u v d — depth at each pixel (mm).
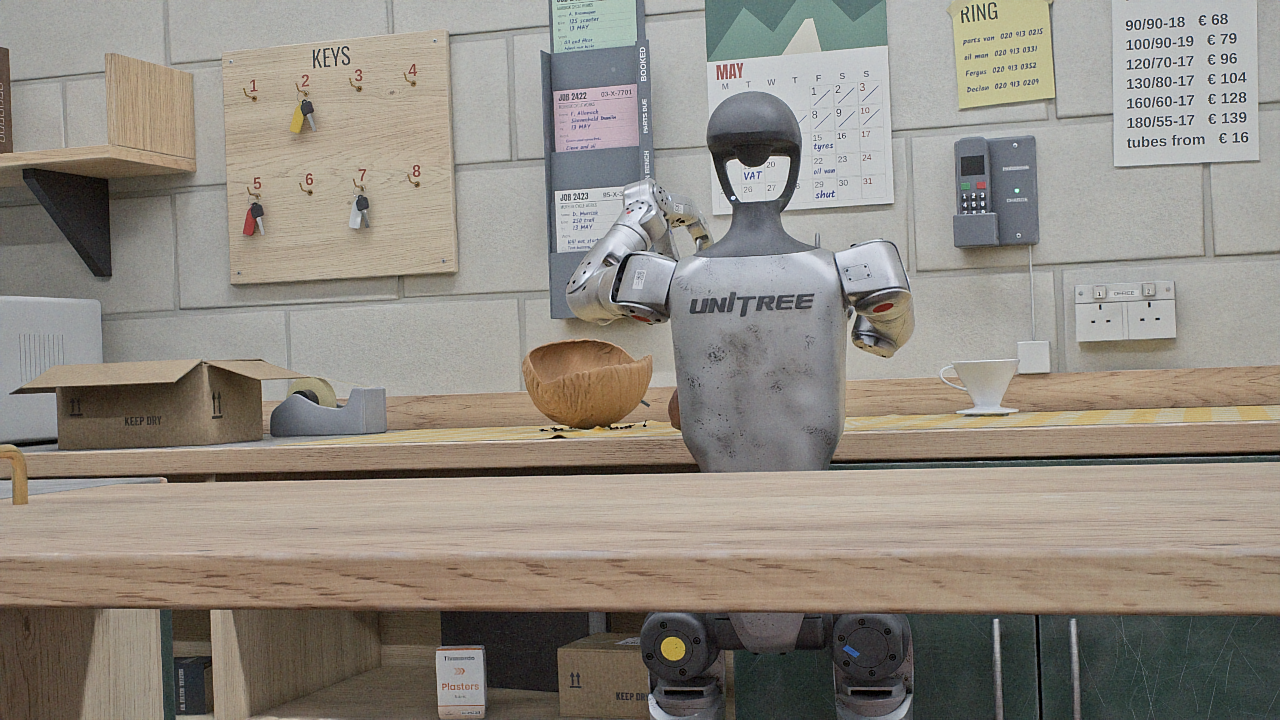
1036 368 2731
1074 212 2734
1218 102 2664
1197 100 2673
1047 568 676
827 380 2064
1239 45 2654
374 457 2498
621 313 2210
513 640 2810
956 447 2246
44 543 870
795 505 922
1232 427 2143
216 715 2604
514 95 3023
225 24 3192
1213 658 2152
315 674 2865
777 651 2109
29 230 3325
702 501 973
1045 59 2741
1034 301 2755
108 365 2727
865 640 2079
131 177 3254
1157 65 2690
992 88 2767
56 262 3306
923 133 2808
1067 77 2735
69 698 1314
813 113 2852
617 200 2915
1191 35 2675
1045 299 2750
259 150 3148
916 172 2808
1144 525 750
